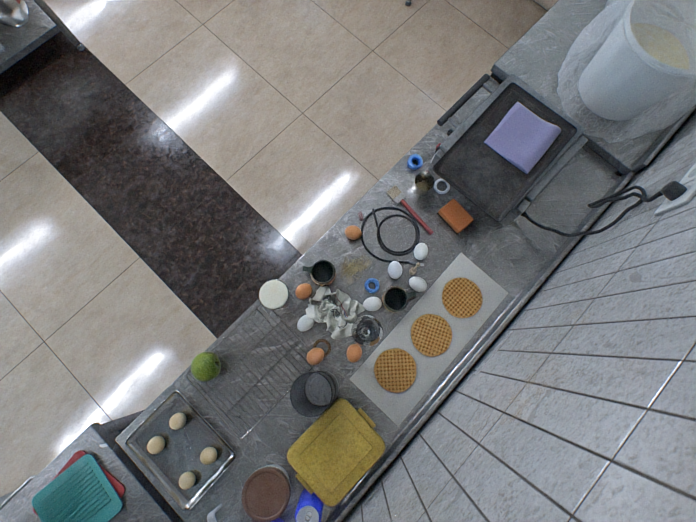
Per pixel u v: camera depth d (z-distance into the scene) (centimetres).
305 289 110.3
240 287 201.6
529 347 86.4
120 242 205.9
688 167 91.5
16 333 194.1
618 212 108.2
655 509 35.1
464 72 234.6
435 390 108.8
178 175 215.5
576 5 135.7
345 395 108.0
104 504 99.5
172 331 195.7
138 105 225.1
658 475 37.3
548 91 127.5
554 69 129.5
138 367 191.4
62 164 215.7
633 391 48.8
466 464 69.3
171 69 231.2
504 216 105.5
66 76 228.6
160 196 212.4
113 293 199.6
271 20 240.7
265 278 202.9
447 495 66.5
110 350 193.0
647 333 55.6
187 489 101.5
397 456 102.9
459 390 102.7
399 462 98.3
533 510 47.2
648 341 54.0
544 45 131.6
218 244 206.7
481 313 114.0
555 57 130.6
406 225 120.0
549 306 96.1
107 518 98.9
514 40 240.7
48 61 230.7
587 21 134.3
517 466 56.6
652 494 36.4
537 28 133.2
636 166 119.5
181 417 103.3
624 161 122.1
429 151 126.0
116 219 208.9
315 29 239.8
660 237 75.4
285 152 220.0
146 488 102.5
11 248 204.1
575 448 49.5
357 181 216.7
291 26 240.0
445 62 236.0
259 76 231.2
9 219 207.7
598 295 78.0
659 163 112.0
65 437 183.5
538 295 109.6
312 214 211.7
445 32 241.1
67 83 227.6
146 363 191.9
